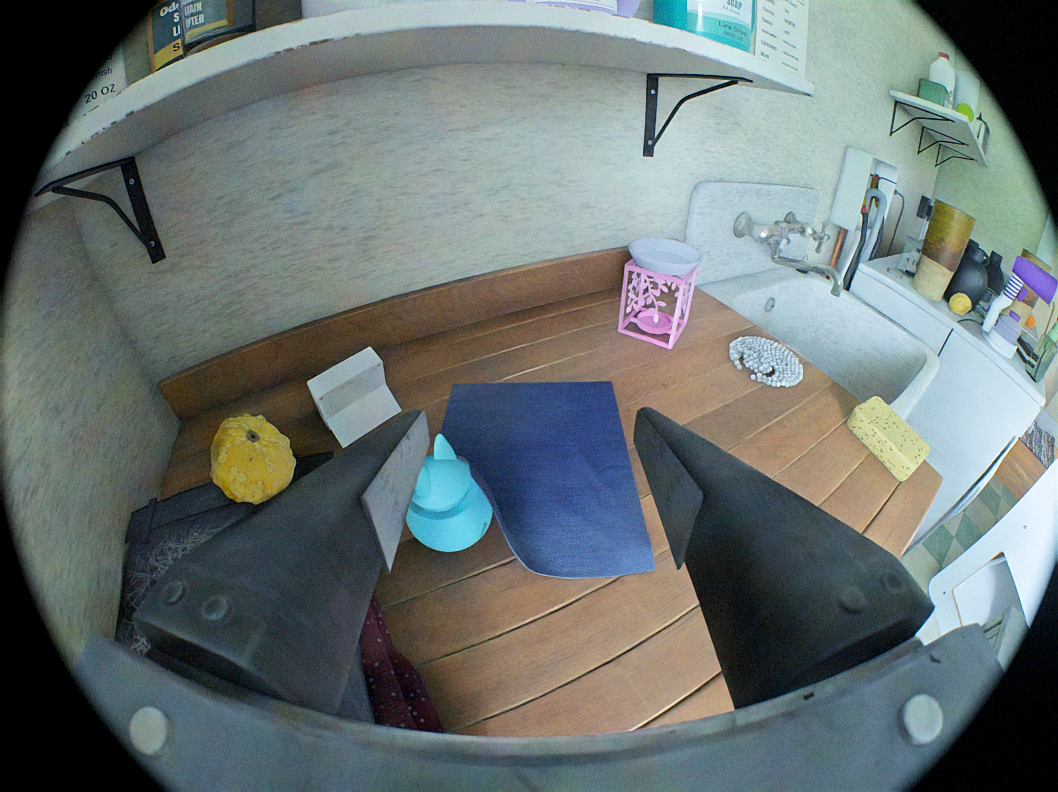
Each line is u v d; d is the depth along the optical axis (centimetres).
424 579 28.5
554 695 21.7
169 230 30.4
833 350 84.7
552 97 42.8
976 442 61.8
